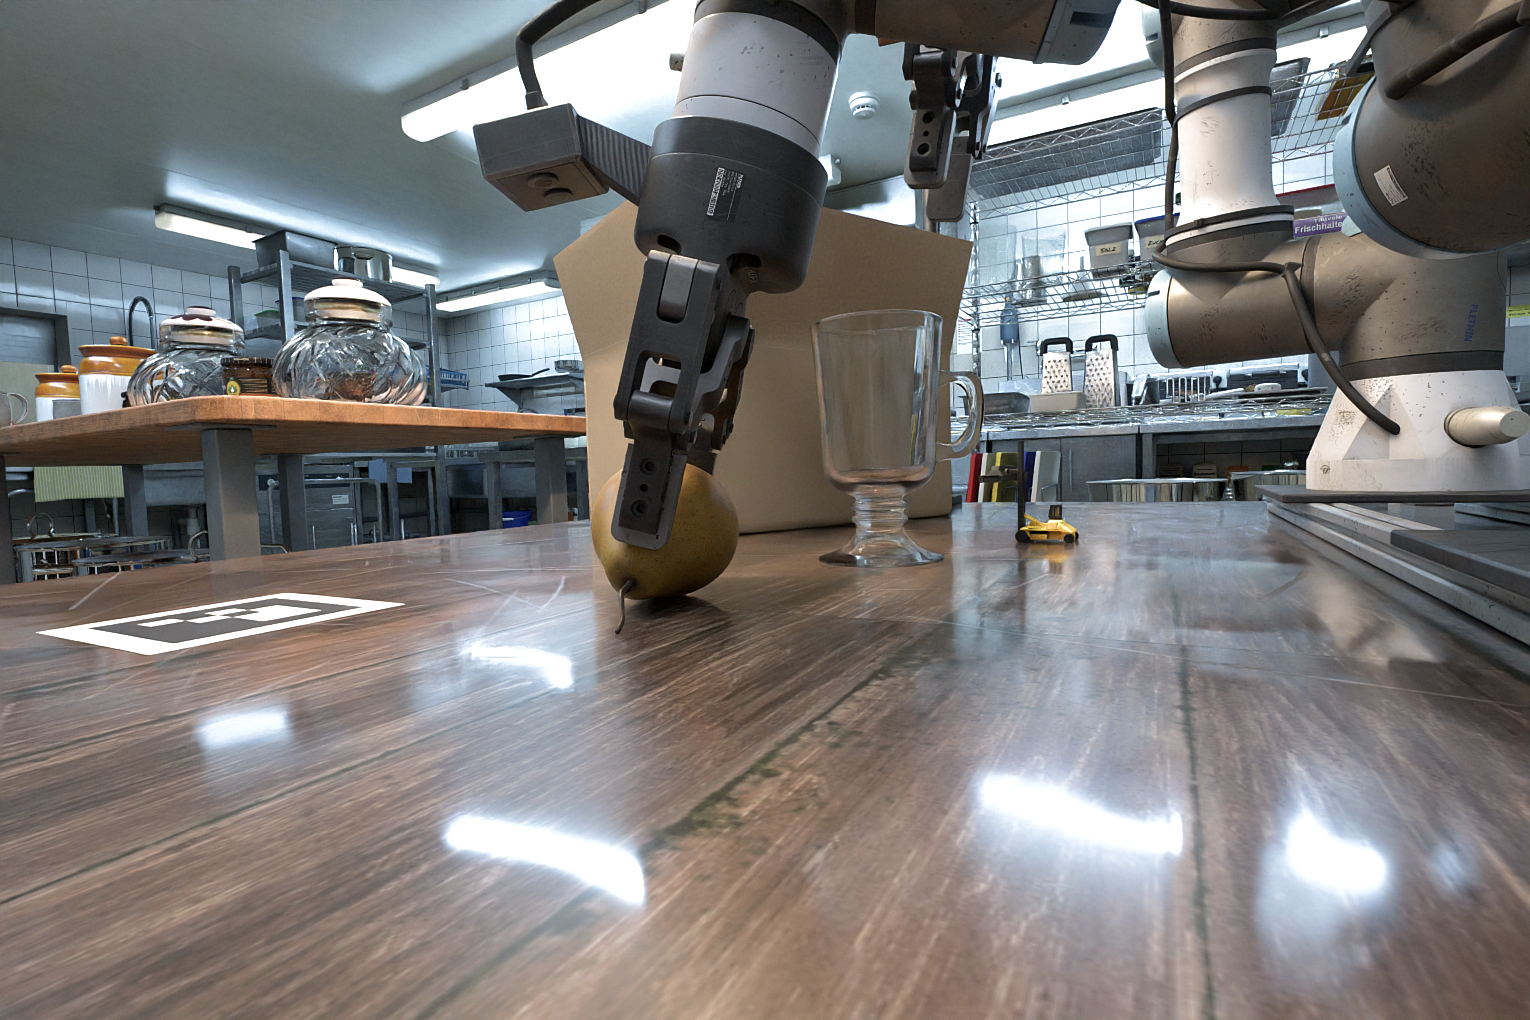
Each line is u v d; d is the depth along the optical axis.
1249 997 0.074
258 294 5.209
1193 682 0.177
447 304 5.624
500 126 0.289
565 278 0.716
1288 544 0.434
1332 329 0.538
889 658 0.208
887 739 0.147
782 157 0.273
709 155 0.269
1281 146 3.408
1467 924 0.084
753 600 0.305
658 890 0.096
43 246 4.222
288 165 3.278
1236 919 0.087
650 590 0.282
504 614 0.292
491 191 3.650
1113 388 2.211
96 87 2.592
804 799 0.121
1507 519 0.523
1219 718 0.153
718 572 0.315
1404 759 0.130
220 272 4.897
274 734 0.161
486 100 2.562
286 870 0.104
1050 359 2.261
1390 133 0.271
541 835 0.112
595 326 0.695
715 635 0.243
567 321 5.814
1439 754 0.131
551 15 0.298
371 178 3.448
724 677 0.194
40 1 2.127
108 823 0.121
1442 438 0.478
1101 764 0.132
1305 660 0.193
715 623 0.262
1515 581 0.170
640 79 2.651
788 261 0.286
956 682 0.183
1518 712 0.151
